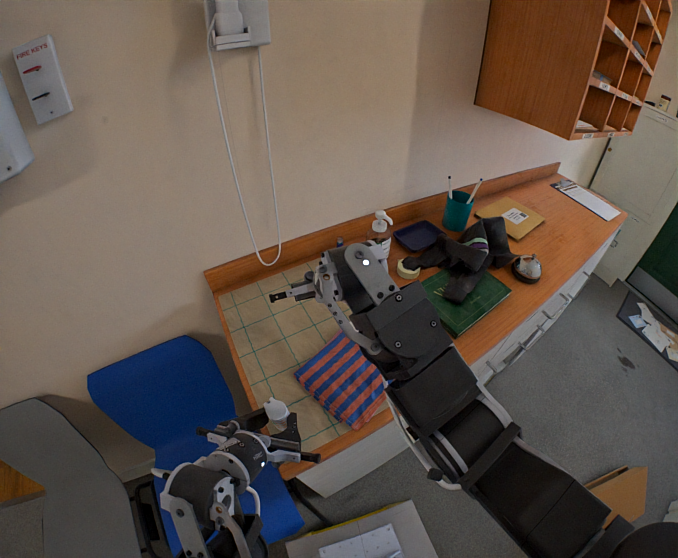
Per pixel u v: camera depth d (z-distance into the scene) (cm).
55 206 33.9
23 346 40.6
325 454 38.7
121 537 49.6
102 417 65.9
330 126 54.8
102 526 50.4
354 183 67.5
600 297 180.4
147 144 38.4
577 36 38.7
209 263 59.3
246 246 62.1
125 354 59.4
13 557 46.8
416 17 46.7
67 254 39.3
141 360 60.7
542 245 77.9
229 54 36.7
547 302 69.4
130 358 59.1
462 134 75.8
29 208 30.9
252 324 56.3
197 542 16.9
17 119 22.7
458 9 48.9
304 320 57.4
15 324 37.5
